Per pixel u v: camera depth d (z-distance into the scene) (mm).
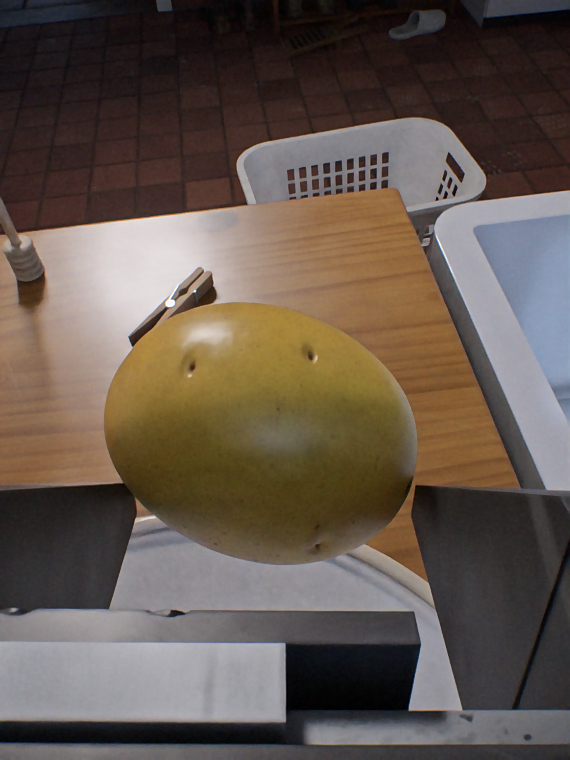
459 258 446
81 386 377
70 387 377
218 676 59
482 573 116
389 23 2712
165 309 400
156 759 53
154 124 2281
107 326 407
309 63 2515
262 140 2181
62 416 364
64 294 427
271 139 2184
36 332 406
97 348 395
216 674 60
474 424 347
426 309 403
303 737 60
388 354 381
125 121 2304
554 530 86
